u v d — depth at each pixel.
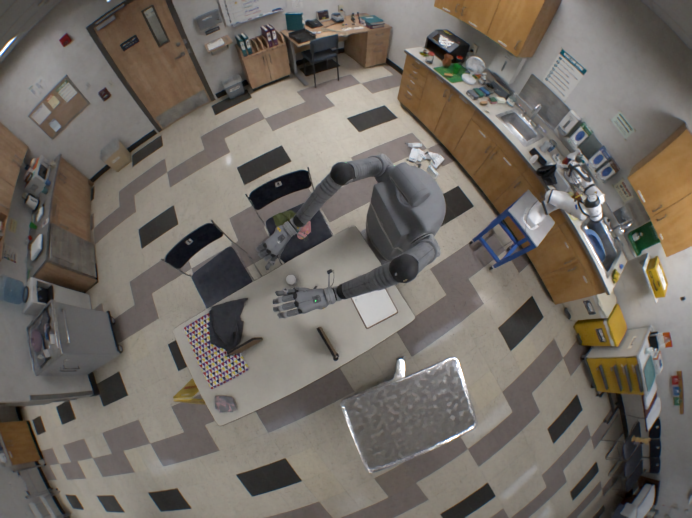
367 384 2.072
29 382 0.942
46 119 1.463
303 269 1.638
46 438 1.406
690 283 0.745
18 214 1.406
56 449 1.391
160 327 2.193
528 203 1.768
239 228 2.533
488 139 2.097
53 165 1.854
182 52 2.231
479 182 2.546
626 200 1.321
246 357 1.458
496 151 2.087
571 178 1.353
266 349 1.478
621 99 0.942
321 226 2.050
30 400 0.851
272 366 1.445
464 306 2.281
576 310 2.045
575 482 1.439
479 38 1.861
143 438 1.769
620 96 0.936
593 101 1.212
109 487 1.402
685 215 0.633
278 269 1.638
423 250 1.046
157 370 2.047
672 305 0.974
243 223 2.550
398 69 3.352
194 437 1.844
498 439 1.829
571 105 1.448
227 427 1.908
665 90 0.501
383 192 1.399
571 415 1.812
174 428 1.856
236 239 2.495
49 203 1.693
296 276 1.624
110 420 1.781
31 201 1.565
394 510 1.621
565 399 1.892
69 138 1.974
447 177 2.734
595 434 1.653
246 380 1.412
